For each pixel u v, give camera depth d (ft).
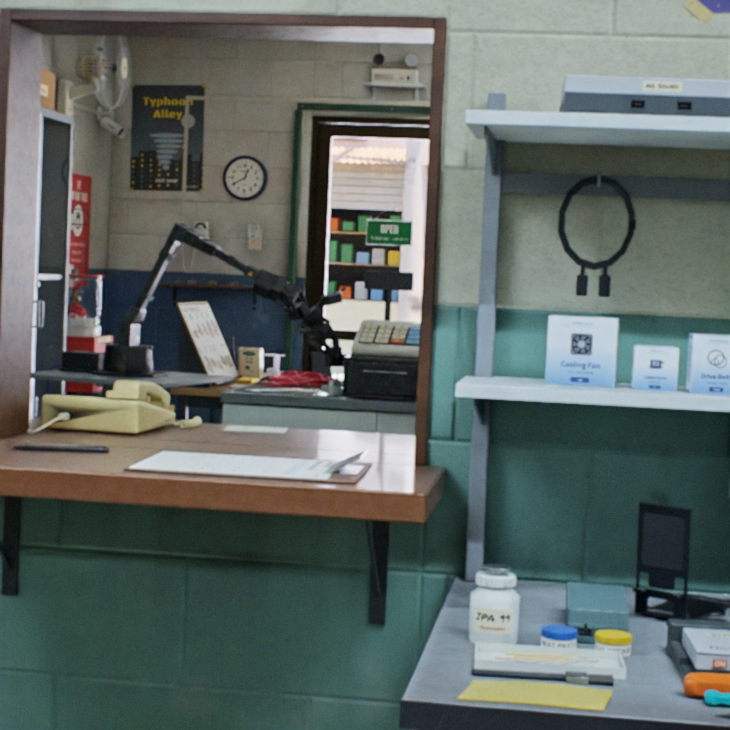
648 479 7.490
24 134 8.055
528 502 7.575
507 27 7.477
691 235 7.405
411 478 7.121
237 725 7.837
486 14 7.487
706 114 6.634
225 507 6.774
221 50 28.699
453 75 7.523
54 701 7.972
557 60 7.450
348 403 12.696
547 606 7.019
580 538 7.549
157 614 7.865
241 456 7.558
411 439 8.808
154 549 7.850
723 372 6.927
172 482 6.802
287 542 7.753
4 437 8.013
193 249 28.960
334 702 7.760
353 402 12.690
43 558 7.935
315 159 28.587
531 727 5.313
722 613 6.969
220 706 7.845
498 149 7.394
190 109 28.831
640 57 7.395
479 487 7.487
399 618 7.694
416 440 7.596
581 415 7.519
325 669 7.759
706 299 7.410
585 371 7.121
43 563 7.936
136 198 29.064
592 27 7.421
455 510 7.627
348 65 28.384
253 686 7.815
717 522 7.454
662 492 7.483
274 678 7.798
